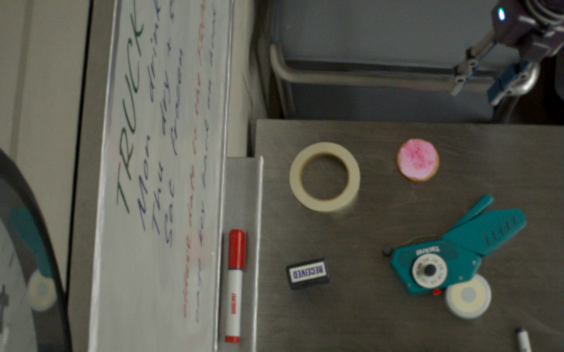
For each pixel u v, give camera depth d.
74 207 0.611
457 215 1.585
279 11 1.712
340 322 1.559
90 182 0.603
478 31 1.684
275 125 1.636
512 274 1.559
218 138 1.182
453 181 1.598
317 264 1.503
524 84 1.567
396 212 1.592
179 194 0.916
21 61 0.506
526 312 1.544
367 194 1.602
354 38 1.694
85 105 0.615
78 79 0.614
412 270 1.528
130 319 0.713
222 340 1.178
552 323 1.537
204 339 1.094
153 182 0.792
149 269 0.781
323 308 1.565
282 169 1.619
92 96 0.616
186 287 0.966
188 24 0.942
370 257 1.579
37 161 0.535
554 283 1.551
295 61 1.676
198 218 1.037
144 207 0.758
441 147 1.612
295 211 1.602
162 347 0.841
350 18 1.702
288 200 1.607
